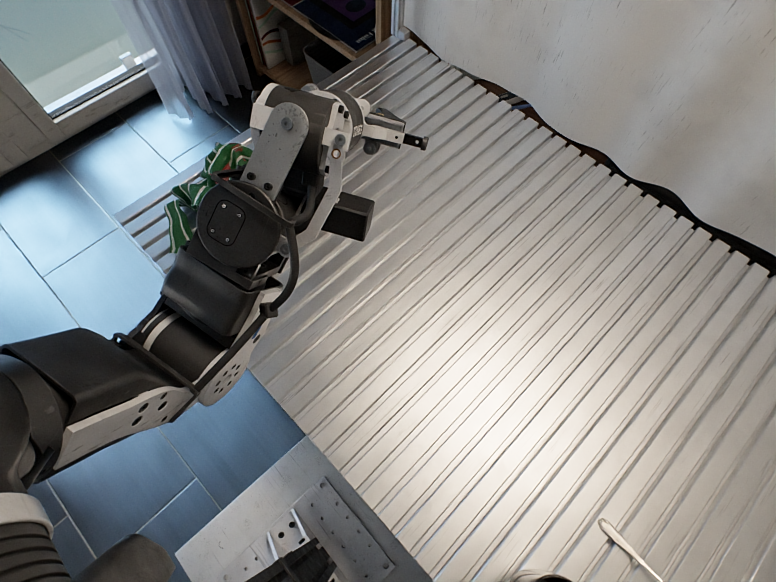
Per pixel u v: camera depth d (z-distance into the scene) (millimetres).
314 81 1742
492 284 684
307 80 1865
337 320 660
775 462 583
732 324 670
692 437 588
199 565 764
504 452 580
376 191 761
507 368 640
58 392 240
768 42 536
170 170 1735
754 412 603
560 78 752
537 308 680
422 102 852
